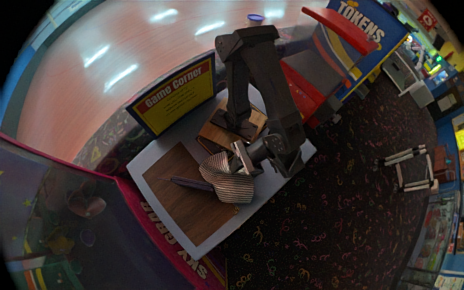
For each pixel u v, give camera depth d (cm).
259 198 60.4
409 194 179.2
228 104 47.2
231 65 30.7
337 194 160.4
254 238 142.8
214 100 66.7
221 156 56.8
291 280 136.9
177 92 47.2
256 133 63.8
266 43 22.0
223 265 108.0
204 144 62.1
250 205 59.5
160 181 57.4
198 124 63.6
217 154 58.2
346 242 150.5
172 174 58.5
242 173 54.3
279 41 82.3
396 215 166.7
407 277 120.4
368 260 148.3
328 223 152.8
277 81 26.0
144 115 43.8
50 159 20.6
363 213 160.0
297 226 149.0
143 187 56.2
